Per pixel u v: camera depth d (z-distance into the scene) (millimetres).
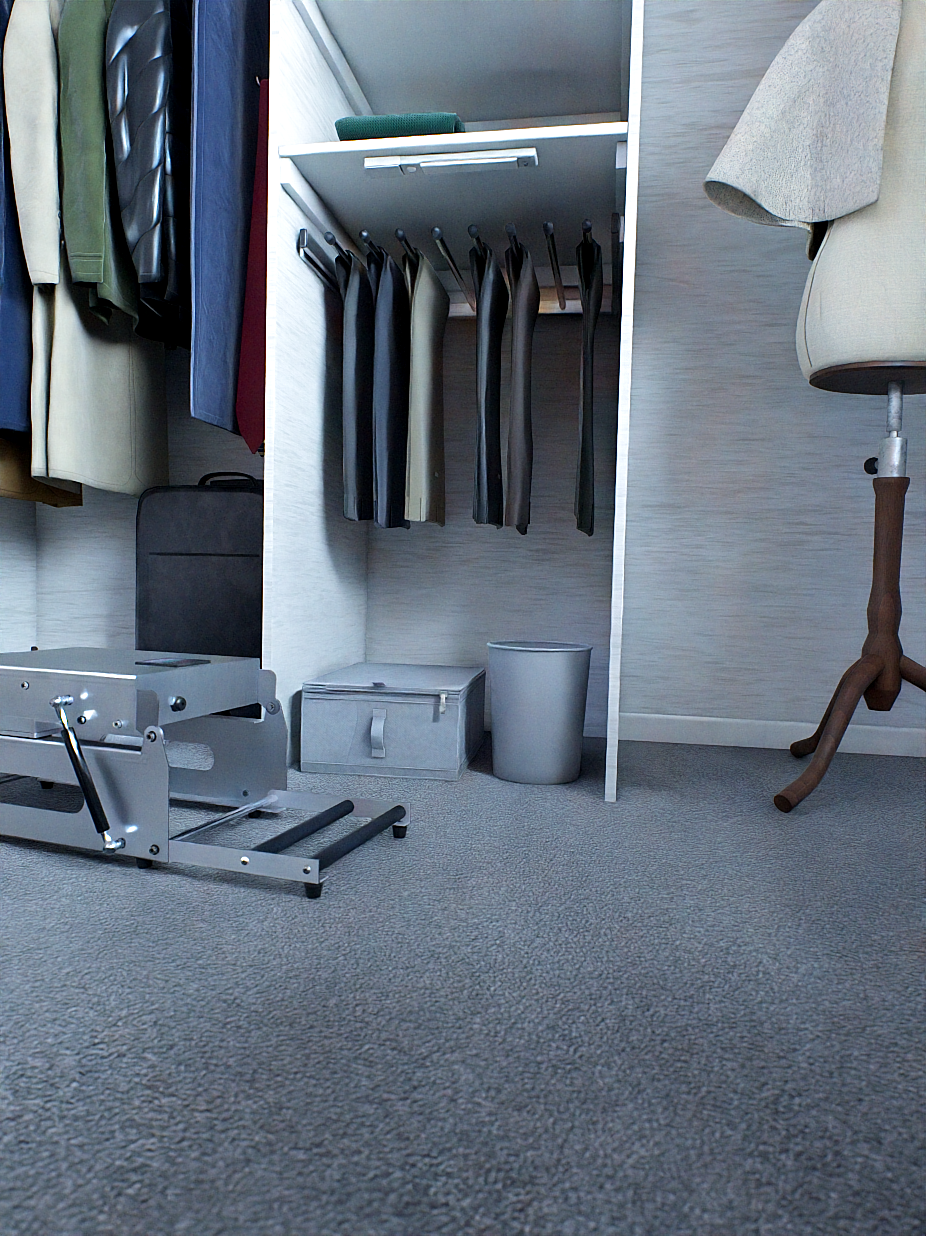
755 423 1910
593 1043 676
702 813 1362
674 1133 568
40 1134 551
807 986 782
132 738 1650
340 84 1760
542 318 1982
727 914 948
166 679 1078
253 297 1616
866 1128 578
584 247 1552
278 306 1494
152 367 1965
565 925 906
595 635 1996
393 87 1841
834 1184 523
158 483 2010
